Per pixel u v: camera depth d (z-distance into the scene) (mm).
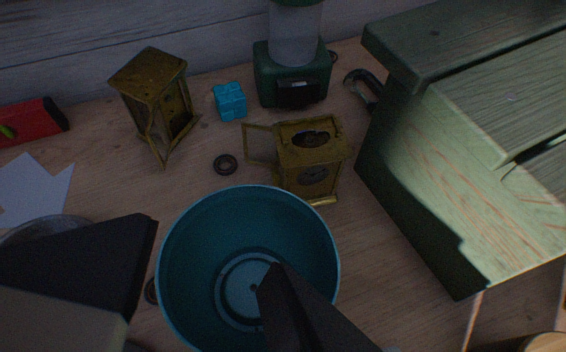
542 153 209
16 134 476
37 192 438
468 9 290
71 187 444
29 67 456
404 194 379
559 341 263
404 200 384
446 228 337
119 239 56
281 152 353
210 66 564
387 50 265
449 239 339
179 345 347
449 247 344
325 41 613
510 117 224
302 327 62
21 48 433
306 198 425
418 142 324
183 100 470
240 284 366
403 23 278
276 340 65
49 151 474
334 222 424
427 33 271
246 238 383
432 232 360
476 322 364
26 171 455
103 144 483
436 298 377
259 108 525
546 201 195
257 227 377
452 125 236
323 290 316
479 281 324
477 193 283
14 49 431
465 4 294
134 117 452
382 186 414
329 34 603
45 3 403
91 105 522
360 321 362
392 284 384
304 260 360
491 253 295
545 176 199
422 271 392
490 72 247
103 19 441
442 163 306
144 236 61
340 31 607
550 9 292
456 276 353
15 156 469
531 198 203
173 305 291
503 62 254
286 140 355
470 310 370
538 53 260
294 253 371
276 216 360
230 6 492
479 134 219
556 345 261
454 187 304
